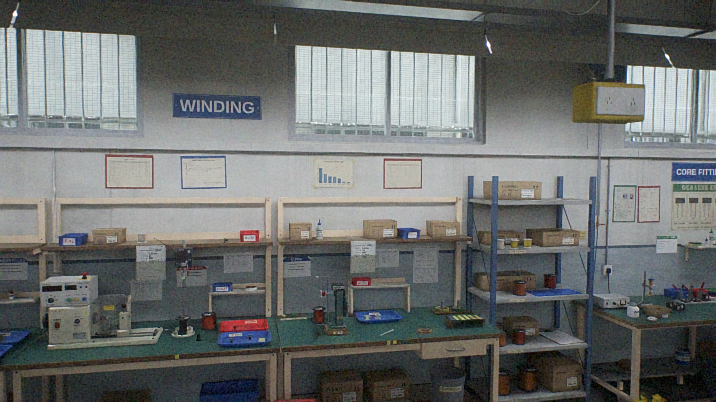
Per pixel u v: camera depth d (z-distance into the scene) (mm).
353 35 2818
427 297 4057
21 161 3395
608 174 4342
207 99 3623
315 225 3838
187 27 2621
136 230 3569
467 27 3038
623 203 4399
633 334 3679
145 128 3550
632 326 3688
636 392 3677
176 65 3574
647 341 4522
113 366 2924
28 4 2502
